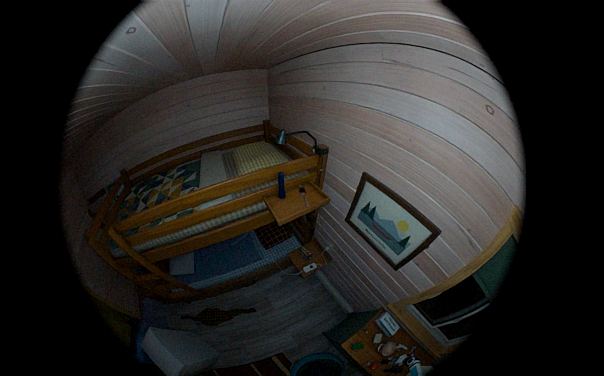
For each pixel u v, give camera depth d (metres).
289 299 1.415
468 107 0.120
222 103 1.210
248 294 1.437
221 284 1.208
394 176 0.528
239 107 1.335
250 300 1.368
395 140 0.470
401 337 0.344
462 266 0.182
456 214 0.258
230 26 0.235
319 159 0.868
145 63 0.182
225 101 1.216
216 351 0.598
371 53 0.359
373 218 0.694
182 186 0.904
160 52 0.187
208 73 0.891
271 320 1.159
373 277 0.774
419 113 0.325
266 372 0.476
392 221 0.577
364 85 0.486
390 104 0.423
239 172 0.970
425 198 0.399
